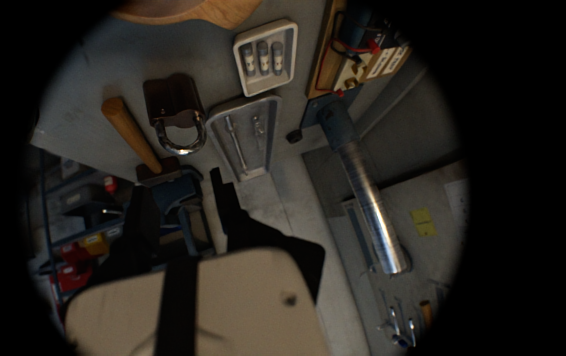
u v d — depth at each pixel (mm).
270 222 1391
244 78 275
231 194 129
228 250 97
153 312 66
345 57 274
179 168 462
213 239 1417
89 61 186
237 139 454
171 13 119
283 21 212
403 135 473
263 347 58
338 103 431
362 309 1156
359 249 930
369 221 410
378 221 396
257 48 239
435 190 403
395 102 444
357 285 1138
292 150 707
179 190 552
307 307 66
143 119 314
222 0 116
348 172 434
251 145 546
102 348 59
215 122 384
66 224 1575
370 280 898
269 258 78
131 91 251
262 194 1426
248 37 210
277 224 1384
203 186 781
